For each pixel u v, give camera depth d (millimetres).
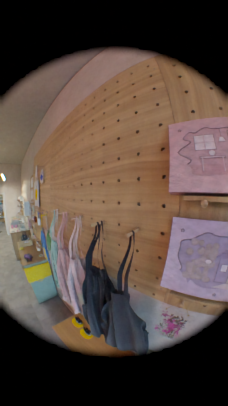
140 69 364
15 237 2539
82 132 696
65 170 871
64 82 1015
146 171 422
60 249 846
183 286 264
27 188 2723
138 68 370
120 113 479
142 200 441
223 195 215
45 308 1295
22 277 1912
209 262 237
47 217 1287
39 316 1088
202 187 235
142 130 415
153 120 379
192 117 283
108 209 568
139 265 463
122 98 461
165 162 370
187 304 310
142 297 496
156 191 401
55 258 1006
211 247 244
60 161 940
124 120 468
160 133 369
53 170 1066
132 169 462
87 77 728
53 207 1103
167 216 379
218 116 223
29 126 1904
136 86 400
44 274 1473
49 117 1400
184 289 259
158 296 399
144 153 420
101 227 612
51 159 1112
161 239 396
